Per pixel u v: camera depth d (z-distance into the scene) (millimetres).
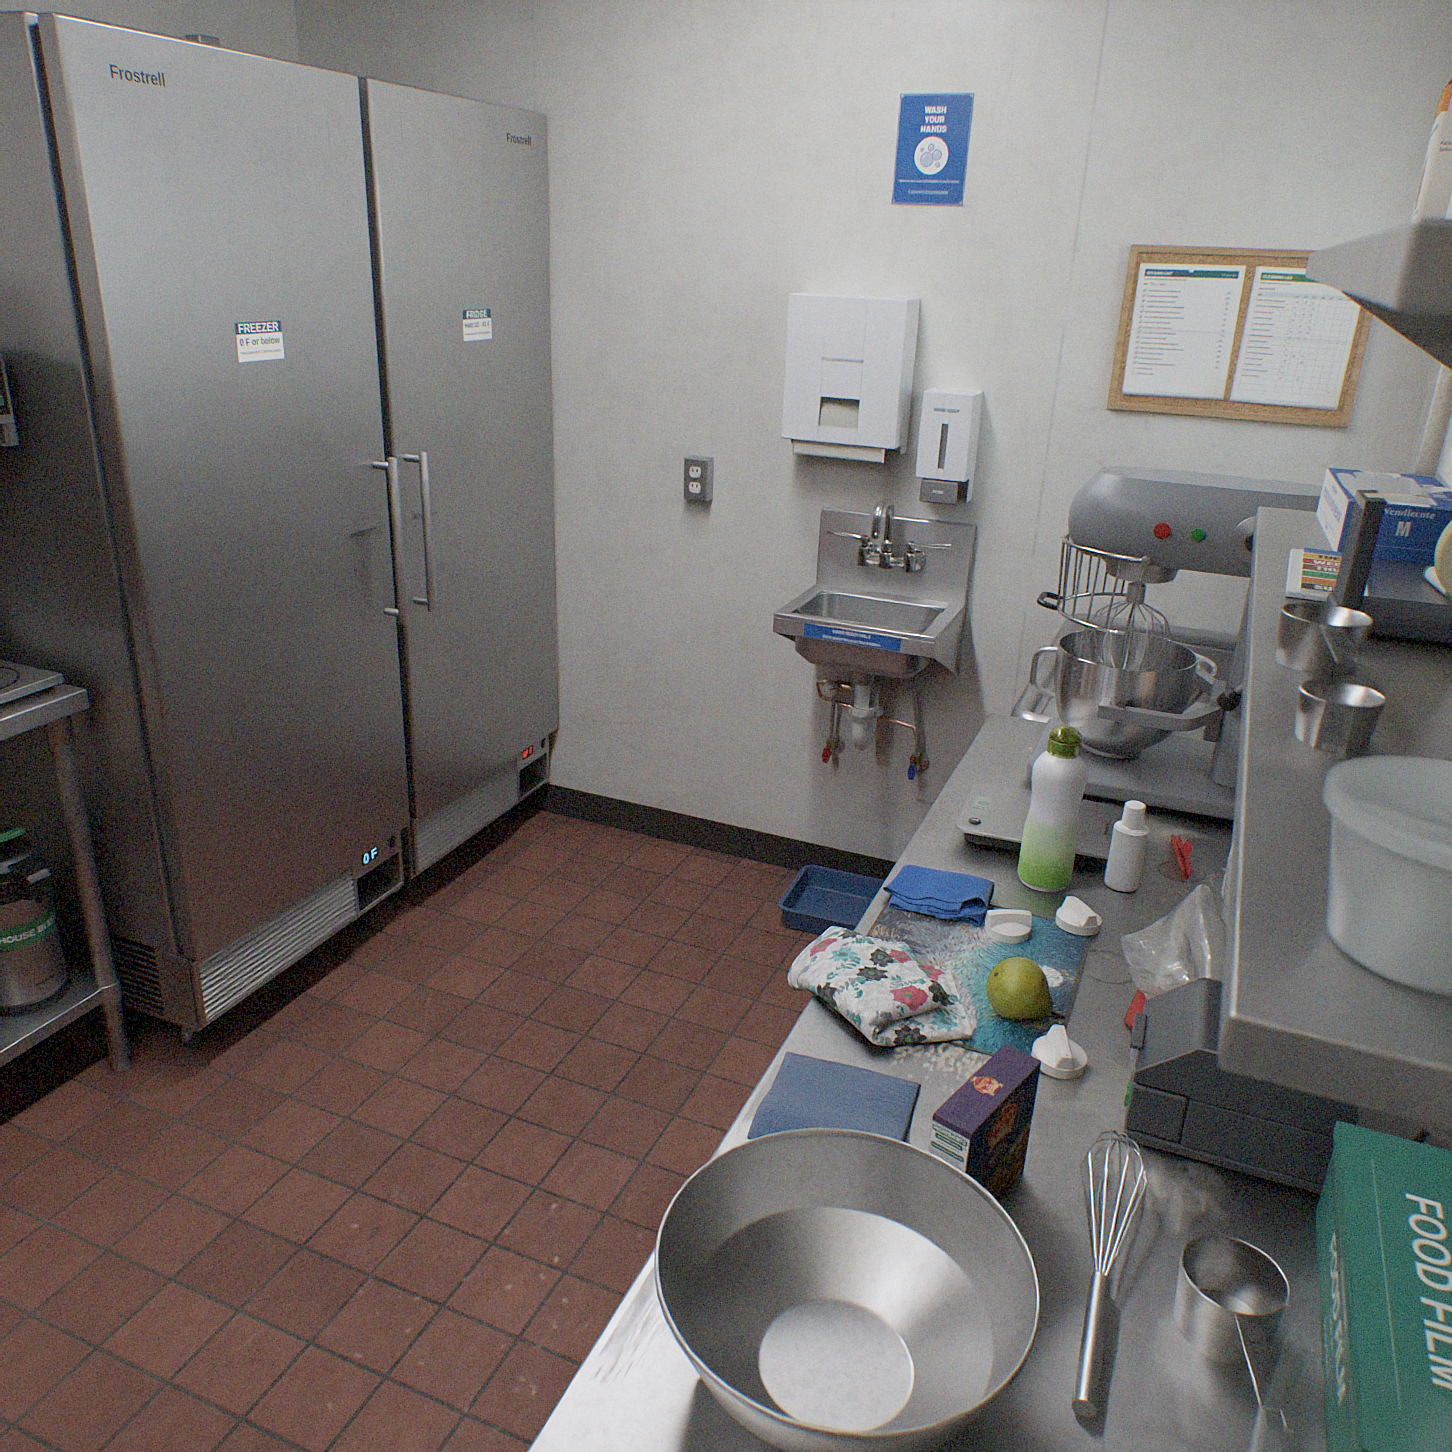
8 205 1966
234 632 2360
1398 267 419
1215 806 1824
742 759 3456
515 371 3099
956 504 2963
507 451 3131
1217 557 1750
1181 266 2585
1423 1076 494
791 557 3186
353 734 2756
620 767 3639
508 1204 2256
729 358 3071
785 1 2736
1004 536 2942
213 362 2193
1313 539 1428
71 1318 1988
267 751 2505
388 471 2734
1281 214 2491
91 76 1873
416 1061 2636
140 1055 2622
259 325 2278
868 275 2865
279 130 2238
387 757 2890
